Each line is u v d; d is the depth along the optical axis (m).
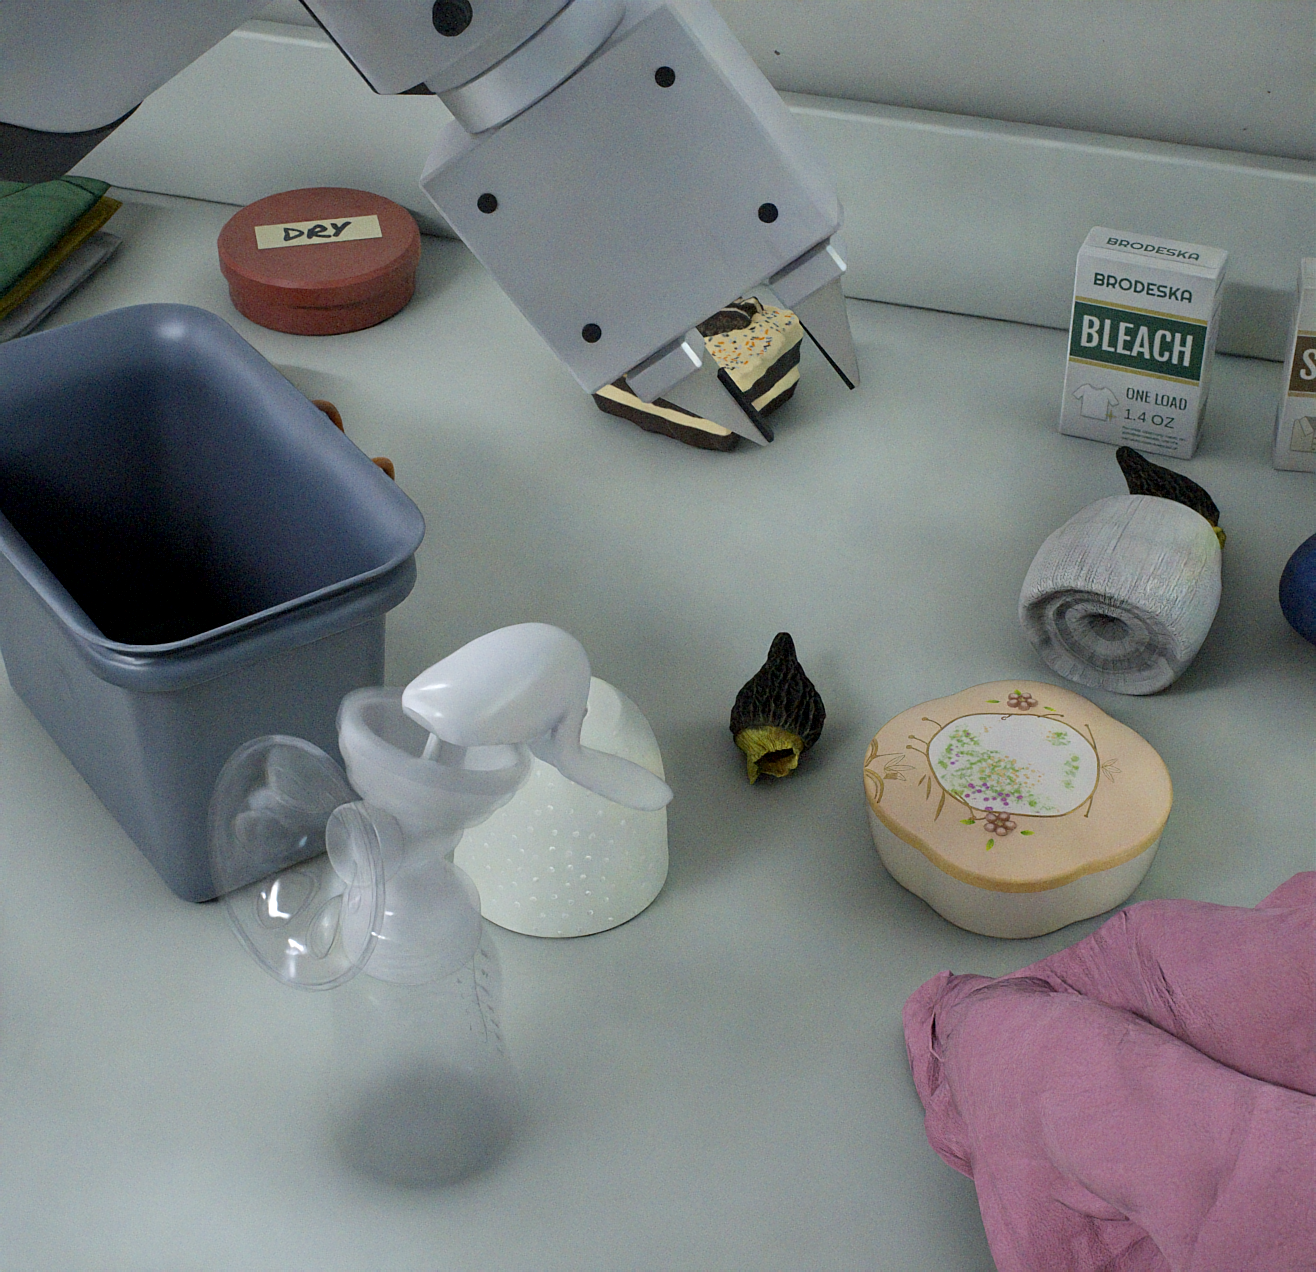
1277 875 1.048
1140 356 1.245
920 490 1.249
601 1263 0.901
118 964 1.009
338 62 1.383
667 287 0.850
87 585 1.131
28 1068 0.968
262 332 1.355
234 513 1.096
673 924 1.026
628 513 1.234
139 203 1.456
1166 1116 0.824
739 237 0.841
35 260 1.343
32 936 1.020
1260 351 1.333
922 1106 0.955
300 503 1.044
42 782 1.089
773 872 1.048
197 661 0.941
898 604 1.182
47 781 1.089
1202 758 1.102
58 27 0.707
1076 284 1.236
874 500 1.243
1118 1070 0.842
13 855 1.055
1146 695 1.133
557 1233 0.910
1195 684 1.139
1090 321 1.245
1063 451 1.274
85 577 1.129
